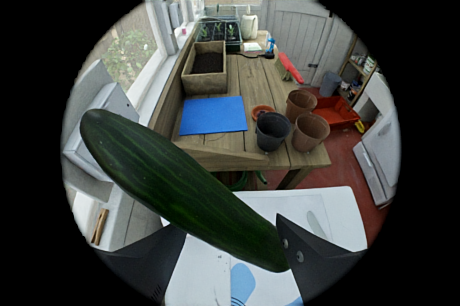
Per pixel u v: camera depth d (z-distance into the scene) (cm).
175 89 50.6
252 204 35.8
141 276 5.7
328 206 34.9
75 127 17.4
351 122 148.6
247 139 45.8
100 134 6.5
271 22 142.2
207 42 69.7
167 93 44.0
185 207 7.4
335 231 31.6
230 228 8.7
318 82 196.5
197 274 28.0
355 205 34.6
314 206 35.0
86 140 6.5
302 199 36.1
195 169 8.4
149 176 6.7
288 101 44.2
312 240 7.3
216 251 30.5
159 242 7.3
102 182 22.8
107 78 23.7
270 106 54.0
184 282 27.1
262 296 25.3
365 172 123.6
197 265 29.0
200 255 30.1
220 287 26.7
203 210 7.9
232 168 41.2
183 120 50.5
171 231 8.5
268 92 58.7
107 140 6.5
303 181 126.9
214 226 8.1
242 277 27.5
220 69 61.4
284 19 139.8
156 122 37.3
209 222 8.0
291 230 8.7
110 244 23.0
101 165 6.5
